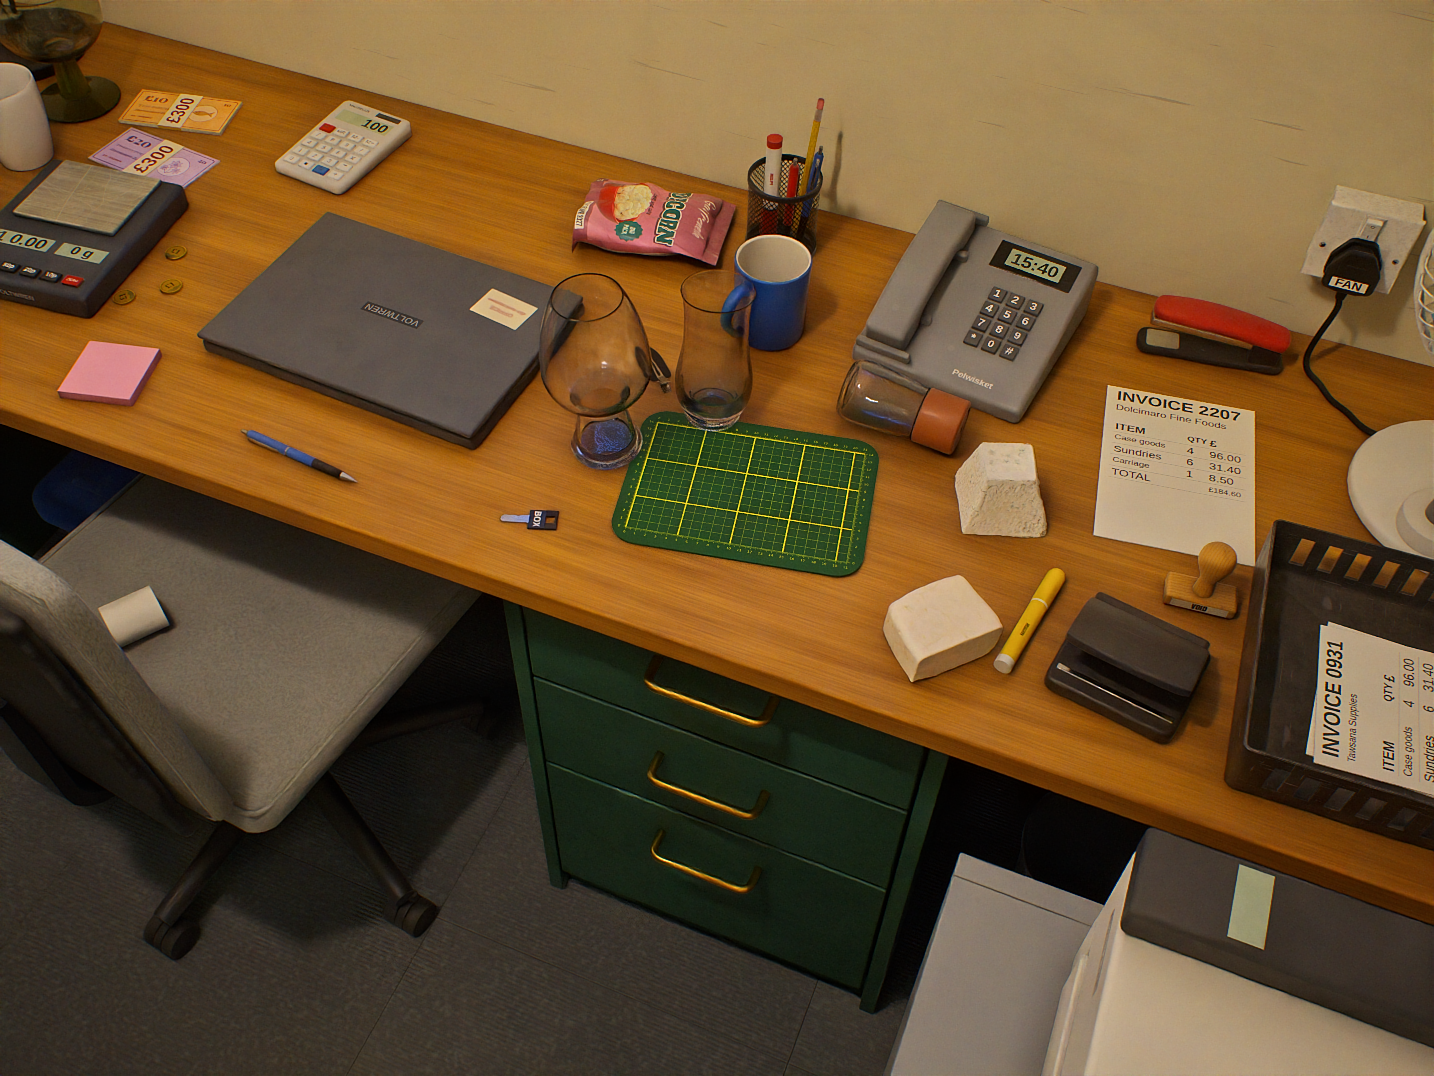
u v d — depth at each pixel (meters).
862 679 1.174
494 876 1.846
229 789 1.415
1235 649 1.200
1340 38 1.238
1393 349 1.445
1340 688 1.168
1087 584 1.244
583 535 1.272
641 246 1.504
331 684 1.493
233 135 1.669
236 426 1.355
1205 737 1.142
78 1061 1.684
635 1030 1.717
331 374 1.365
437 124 1.691
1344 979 0.820
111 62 1.766
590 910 1.817
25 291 1.443
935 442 1.318
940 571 1.251
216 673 1.491
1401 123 1.272
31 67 1.726
